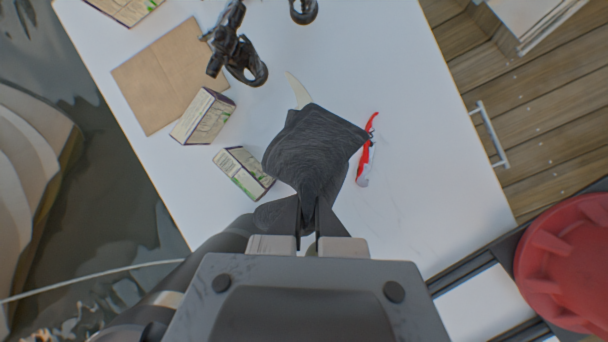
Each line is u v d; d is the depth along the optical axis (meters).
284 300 0.051
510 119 0.847
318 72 0.332
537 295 0.304
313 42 0.327
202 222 0.386
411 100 0.323
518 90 0.832
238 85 0.347
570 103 0.819
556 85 0.816
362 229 0.356
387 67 0.320
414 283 0.066
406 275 0.068
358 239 0.092
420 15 0.307
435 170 0.332
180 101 0.356
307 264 0.073
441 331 0.055
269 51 0.335
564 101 0.820
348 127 0.157
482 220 0.334
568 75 0.808
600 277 0.244
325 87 0.333
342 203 0.354
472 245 0.341
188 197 0.382
